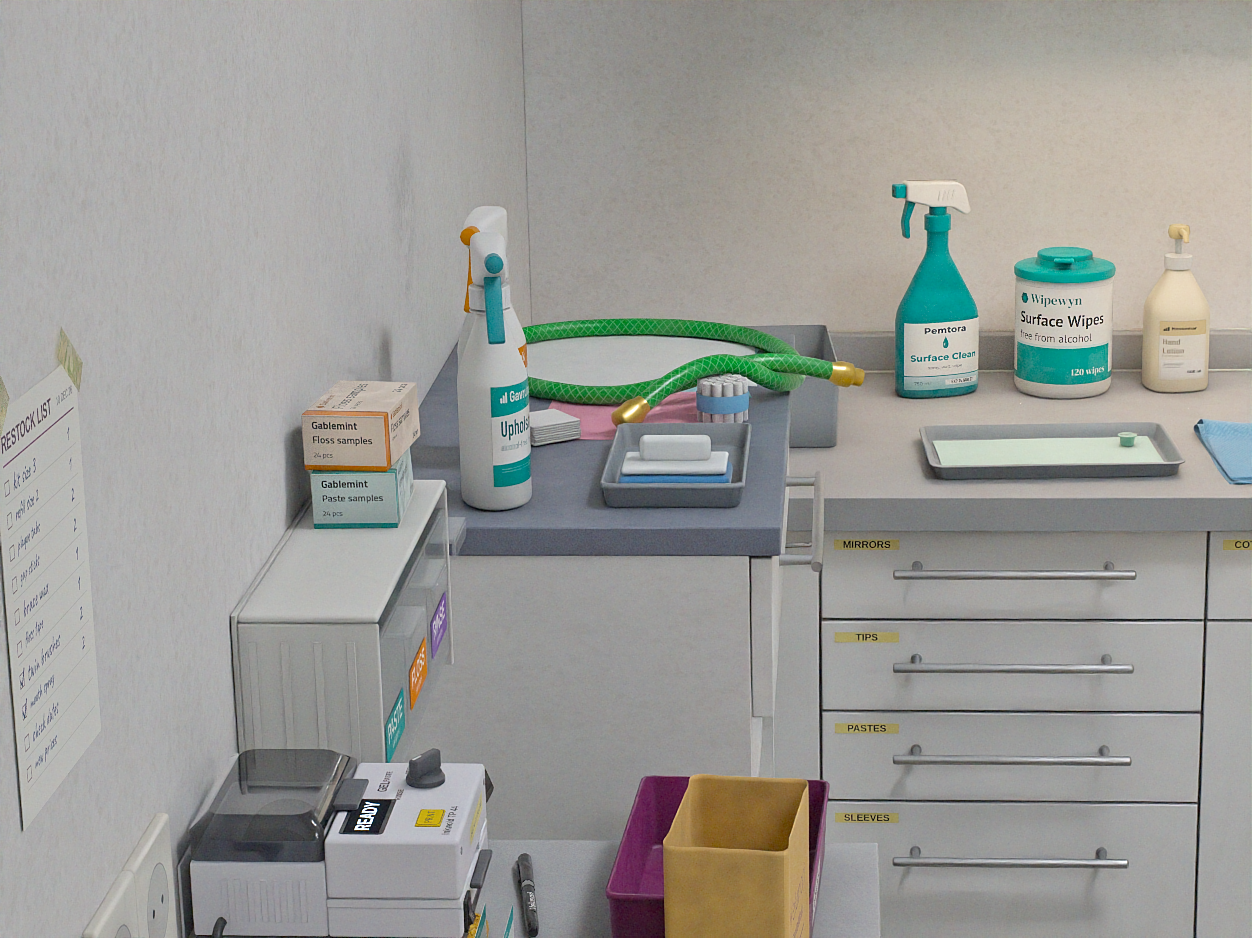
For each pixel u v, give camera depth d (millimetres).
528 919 2089
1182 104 3500
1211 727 3113
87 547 1499
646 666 2300
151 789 1644
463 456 2325
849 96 3528
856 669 3125
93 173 1519
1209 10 3466
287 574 1933
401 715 1949
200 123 1772
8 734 1363
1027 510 3035
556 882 2176
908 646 3114
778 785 1948
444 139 2853
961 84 3513
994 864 3136
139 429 1617
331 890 1683
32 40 1406
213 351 1807
